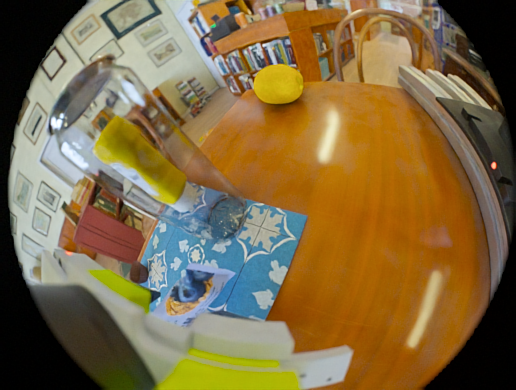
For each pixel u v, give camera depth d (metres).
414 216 0.095
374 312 0.074
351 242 0.111
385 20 0.182
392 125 0.148
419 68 1.099
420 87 0.124
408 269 0.078
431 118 0.124
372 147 0.146
